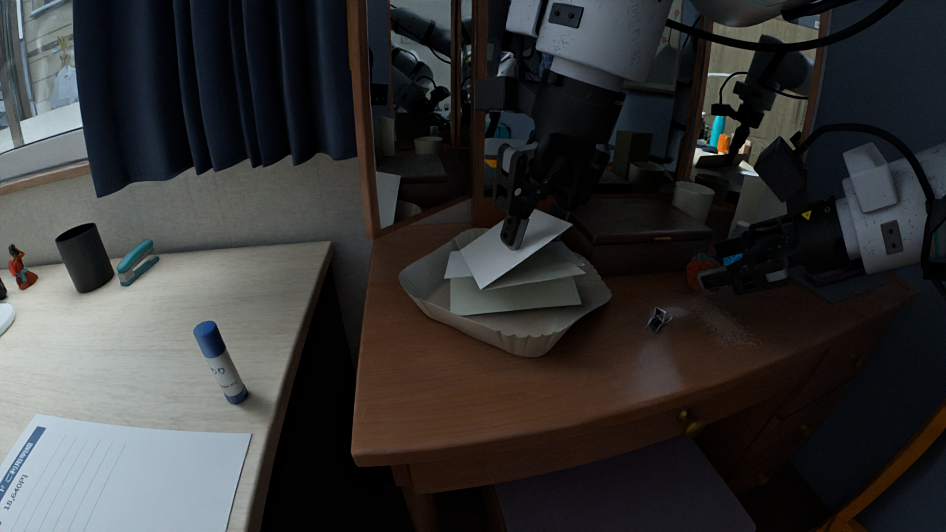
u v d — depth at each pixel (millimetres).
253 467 235
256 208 577
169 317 397
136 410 261
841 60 569
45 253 506
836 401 553
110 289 445
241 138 489
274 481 273
